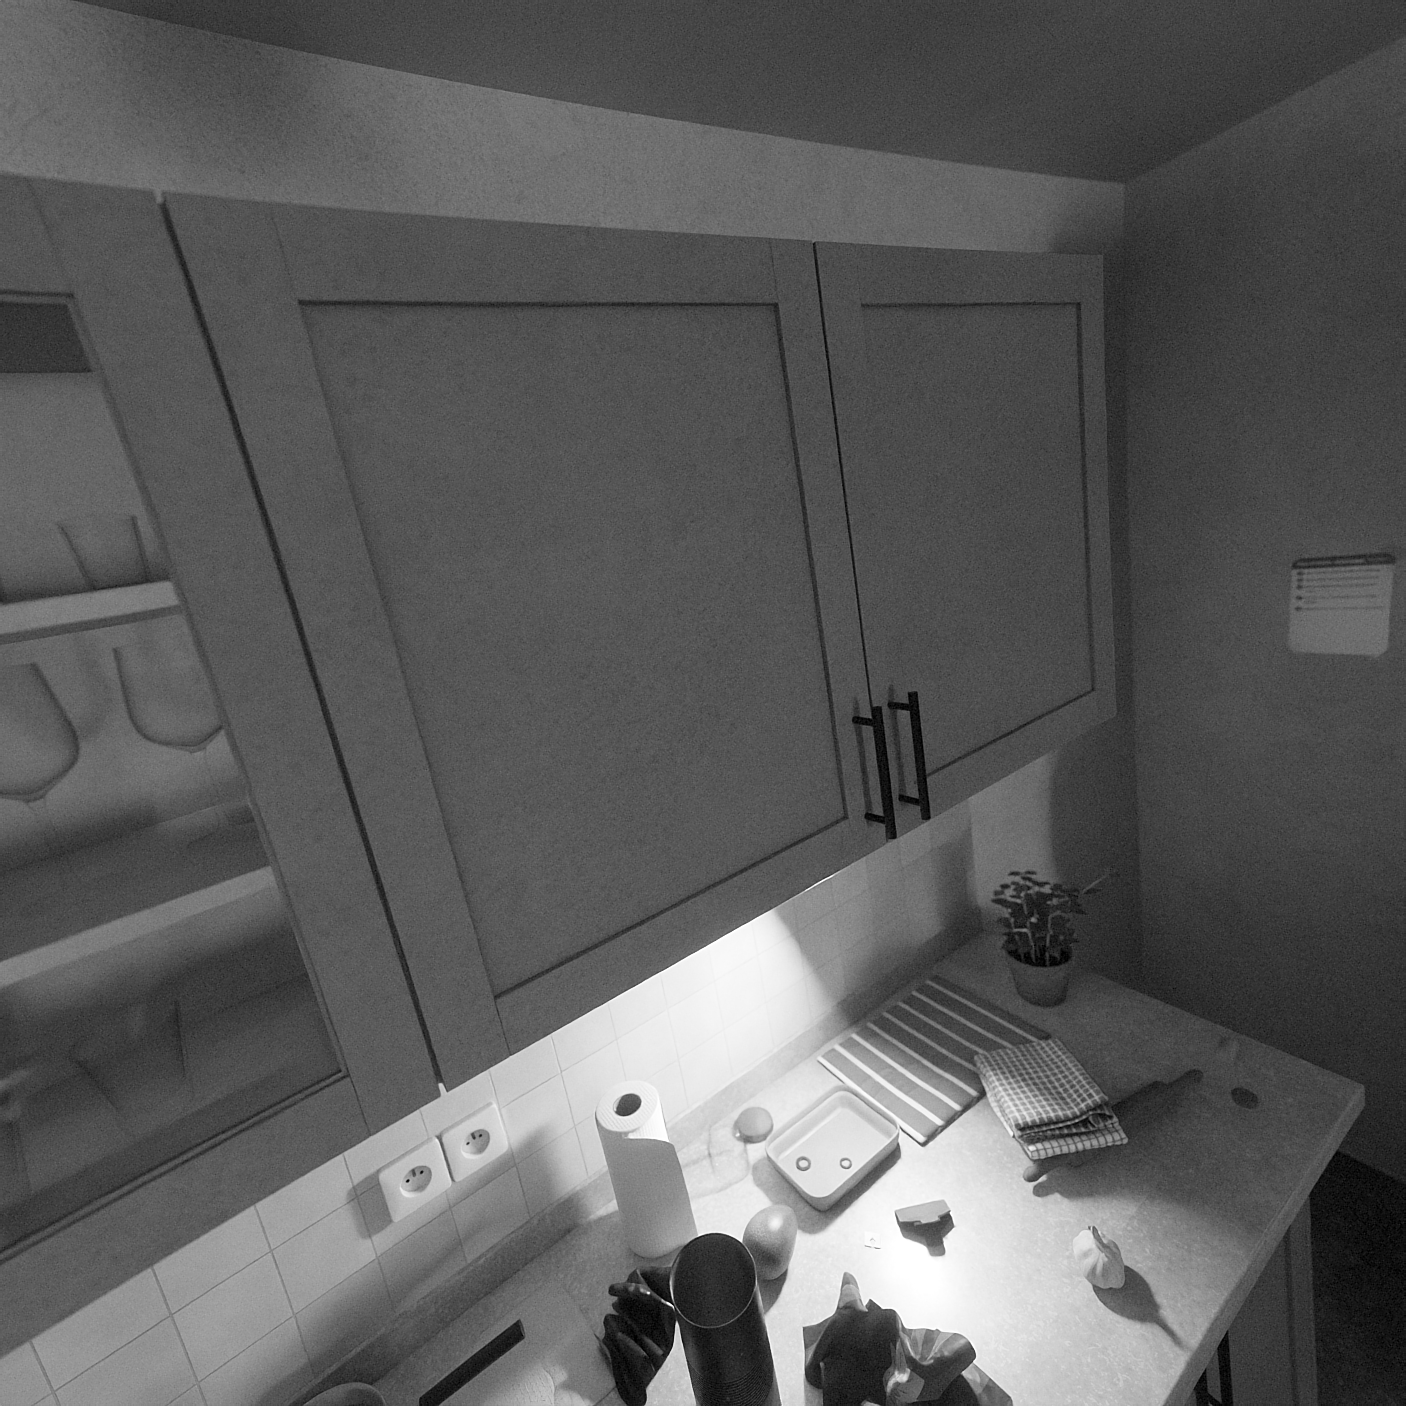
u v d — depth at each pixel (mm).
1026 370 991
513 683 632
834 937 1371
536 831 658
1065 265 1001
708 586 735
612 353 652
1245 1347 1119
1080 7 986
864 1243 999
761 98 1018
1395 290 1371
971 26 968
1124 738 1935
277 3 720
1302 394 1504
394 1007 595
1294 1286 1198
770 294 732
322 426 524
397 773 578
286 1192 878
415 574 578
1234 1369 1099
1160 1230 952
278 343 504
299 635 547
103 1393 802
